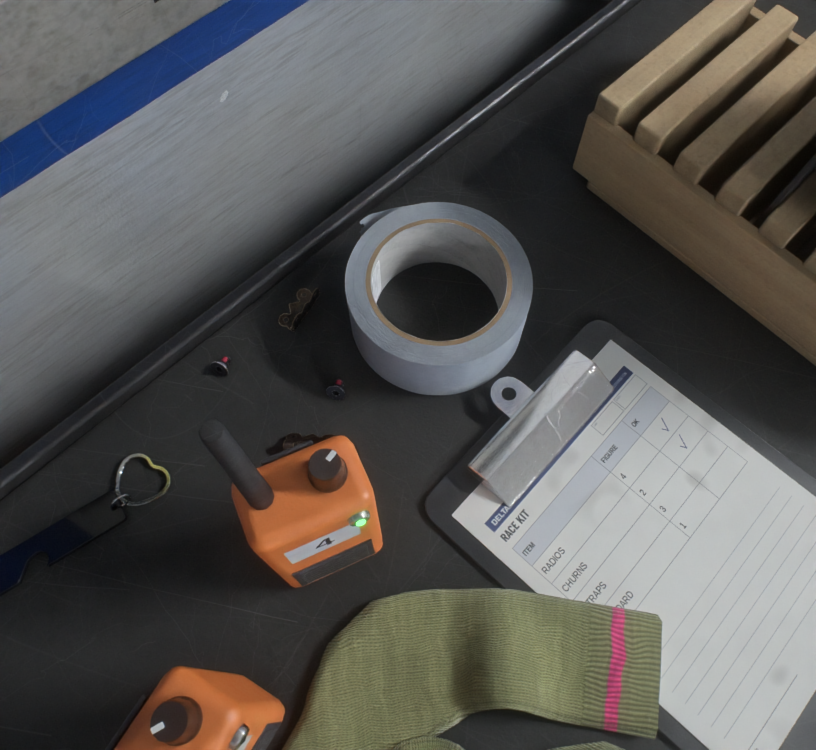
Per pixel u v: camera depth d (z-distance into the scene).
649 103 0.484
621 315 0.477
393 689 0.376
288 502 0.307
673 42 0.476
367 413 0.446
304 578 0.374
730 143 0.443
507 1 0.618
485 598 0.391
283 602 0.401
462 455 0.437
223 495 0.424
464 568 0.410
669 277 0.490
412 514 0.422
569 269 0.491
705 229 0.457
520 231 0.503
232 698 0.283
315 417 0.445
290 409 0.447
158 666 0.386
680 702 0.380
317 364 0.459
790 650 0.391
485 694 0.364
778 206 0.425
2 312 0.444
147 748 0.269
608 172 0.490
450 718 0.370
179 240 0.519
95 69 0.334
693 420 0.444
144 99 0.414
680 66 0.479
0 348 0.463
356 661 0.381
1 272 0.423
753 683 0.384
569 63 0.567
